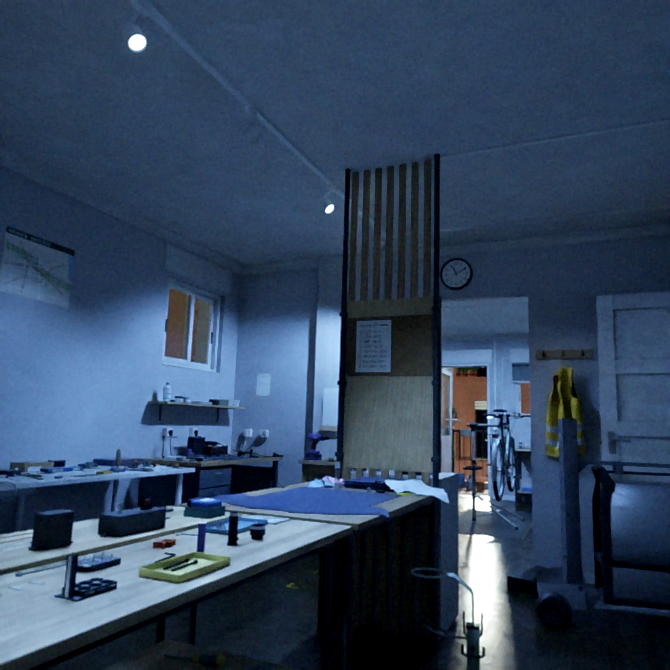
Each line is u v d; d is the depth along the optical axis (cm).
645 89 254.4
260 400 538.2
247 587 366.6
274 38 228.7
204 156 332.8
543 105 269.4
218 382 529.2
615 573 312.6
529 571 398.2
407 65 243.0
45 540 122.5
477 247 472.6
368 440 313.3
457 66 242.6
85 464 356.5
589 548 407.4
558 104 268.2
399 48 232.2
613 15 210.0
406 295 494.7
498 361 912.6
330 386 499.7
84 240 392.5
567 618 305.9
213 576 110.6
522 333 896.9
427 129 294.5
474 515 661.2
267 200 395.6
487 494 940.4
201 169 350.2
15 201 345.6
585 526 410.6
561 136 296.2
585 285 436.2
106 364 406.7
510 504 822.4
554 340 439.2
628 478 382.9
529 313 450.0
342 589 306.1
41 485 276.8
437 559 286.1
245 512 192.4
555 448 419.5
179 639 276.0
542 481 427.0
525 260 457.7
